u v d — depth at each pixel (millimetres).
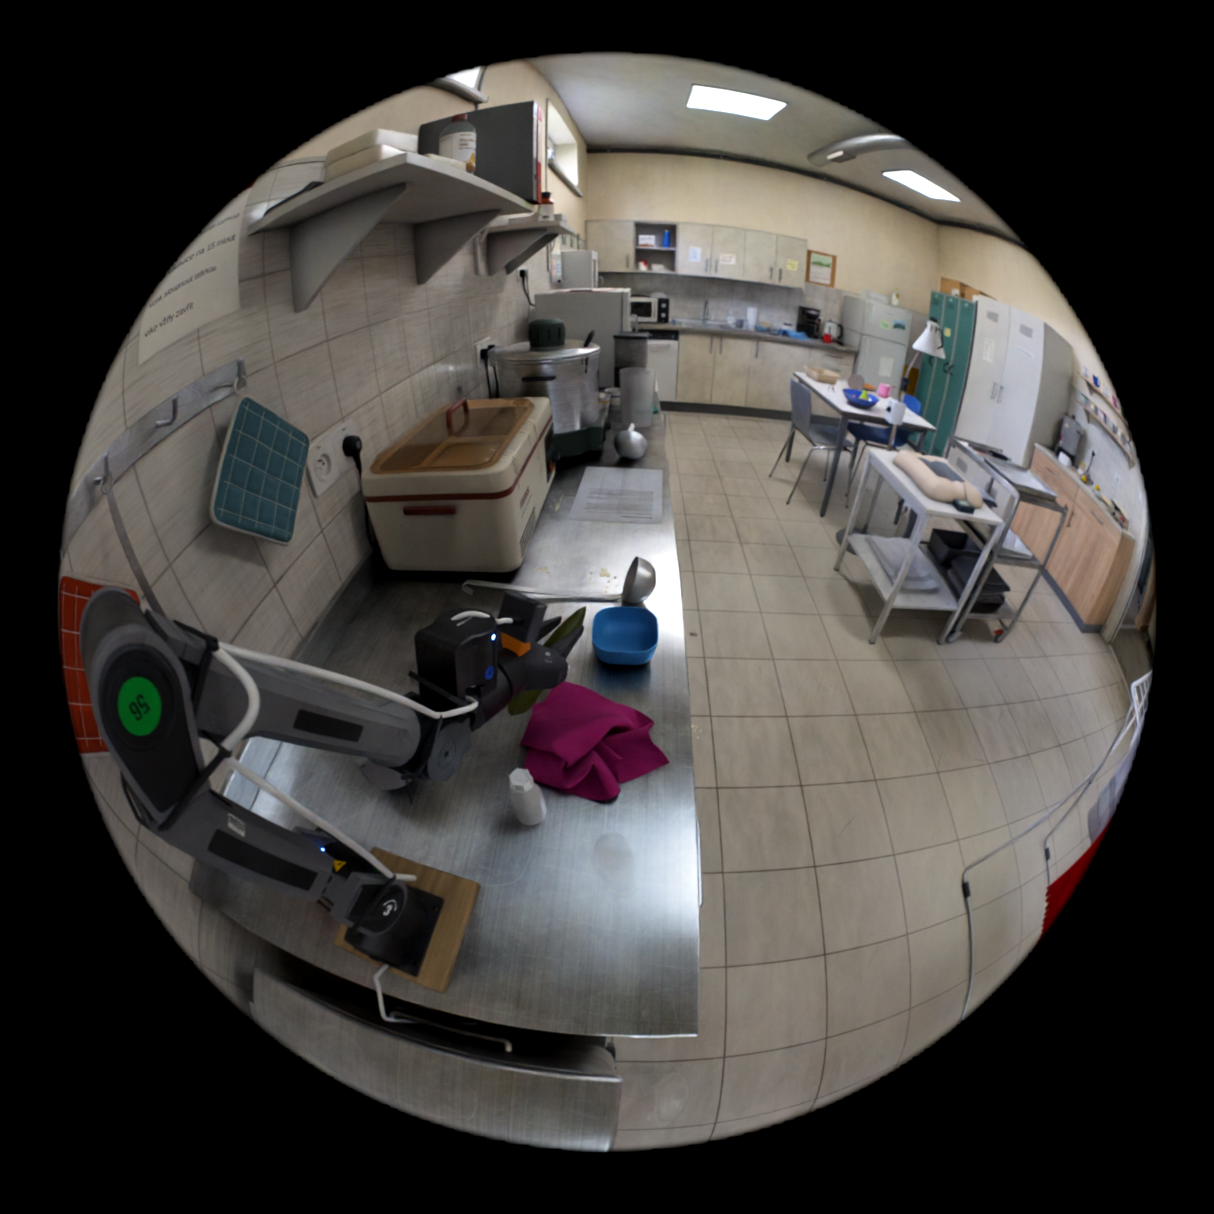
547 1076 262
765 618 2081
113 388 190
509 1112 212
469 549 814
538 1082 255
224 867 167
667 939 395
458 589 840
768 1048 755
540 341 1127
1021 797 1221
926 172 1437
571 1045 525
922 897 1040
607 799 529
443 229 784
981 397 2794
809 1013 825
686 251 3540
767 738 1584
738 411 4417
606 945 392
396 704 335
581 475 1210
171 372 302
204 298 303
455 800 521
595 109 1918
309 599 669
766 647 1938
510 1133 174
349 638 737
